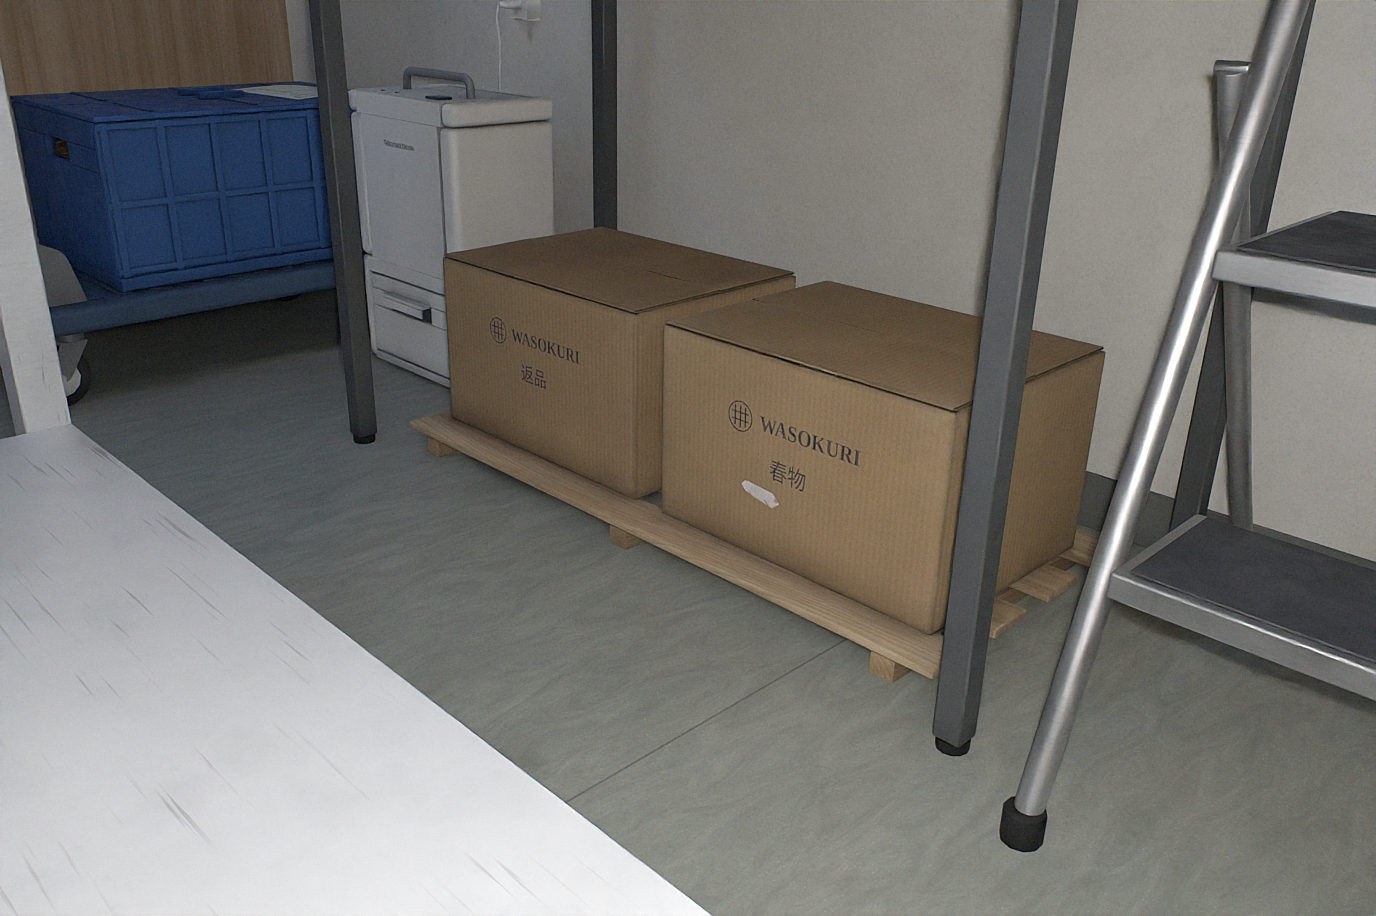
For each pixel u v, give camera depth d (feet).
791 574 4.323
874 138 5.283
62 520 3.151
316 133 6.564
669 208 6.326
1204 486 4.390
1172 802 3.355
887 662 3.875
